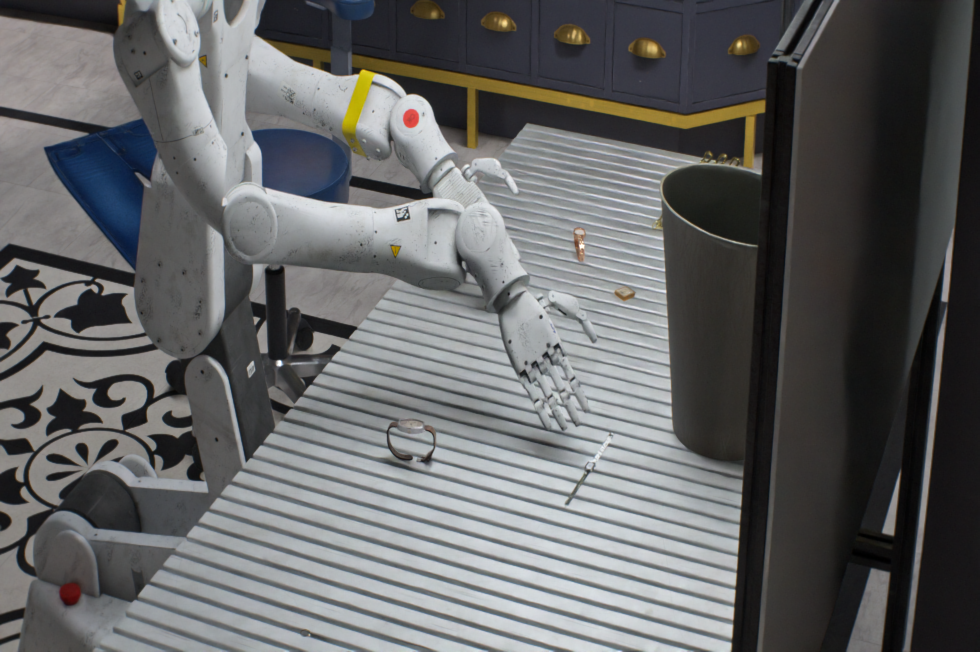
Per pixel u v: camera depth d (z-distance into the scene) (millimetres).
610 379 2981
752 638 1980
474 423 2873
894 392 2838
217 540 2615
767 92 1774
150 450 4454
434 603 2506
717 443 2780
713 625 2470
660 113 5580
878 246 2434
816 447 2144
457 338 3083
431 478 2749
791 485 2009
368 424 2866
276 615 2479
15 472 4365
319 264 2811
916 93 2629
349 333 4920
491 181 3566
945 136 3092
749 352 2703
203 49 2885
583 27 5592
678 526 2655
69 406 4609
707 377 2744
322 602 2504
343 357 3028
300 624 2464
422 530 2642
